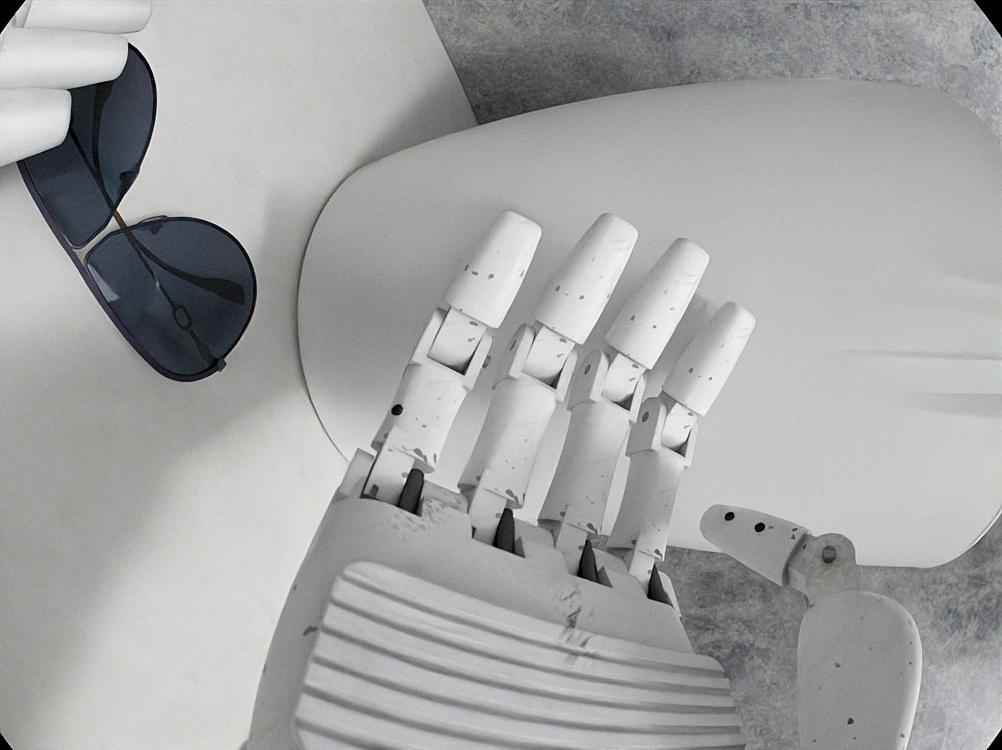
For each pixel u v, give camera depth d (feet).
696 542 0.547
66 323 0.336
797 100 0.373
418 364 0.305
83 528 0.348
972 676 0.801
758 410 0.384
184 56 0.401
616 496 0.518
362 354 0.595
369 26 0.723
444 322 0.315
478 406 0.533
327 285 0.616
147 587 0.418
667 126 0.429
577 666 0.180
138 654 0.382
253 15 0.479
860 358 0.322
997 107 0.468
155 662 0.403
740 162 0.374
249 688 0.539
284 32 0.544
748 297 0.367
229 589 0.540
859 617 0.179
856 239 0.312
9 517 0.258
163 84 0.388
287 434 0.660
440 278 0.521
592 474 0.325
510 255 0.299
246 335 0.584
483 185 0.515
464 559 0.225
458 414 0.553
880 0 0.478
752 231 0.362
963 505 0.298
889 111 0.310
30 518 0.284
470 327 0.318
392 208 0.581
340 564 0.186
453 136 0.642
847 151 0.320
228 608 0.533
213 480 0.533
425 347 0.308
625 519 0.340
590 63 0.937
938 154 0.266
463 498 0.292
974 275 0.247
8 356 0.268
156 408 0.455
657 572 0.321
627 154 0.436
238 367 0.574
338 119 0.700
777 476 0.401
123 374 0.411
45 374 0.314
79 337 0.353
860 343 0.320
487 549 0.245
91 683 0.303
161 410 0.462
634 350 0.350
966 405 0.269
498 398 0.328
